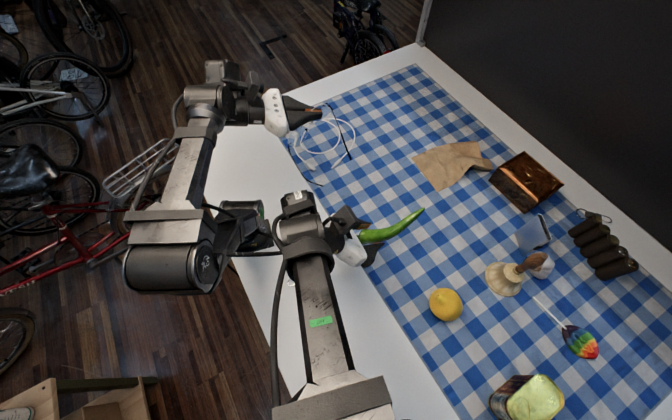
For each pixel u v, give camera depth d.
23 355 1.440
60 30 2.140
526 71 0.834
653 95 0.625
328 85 1.021
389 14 2.842
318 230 0.394
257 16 2.835
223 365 1.416
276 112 0.570
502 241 0.740
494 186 0.817
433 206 0.789
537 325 0.646
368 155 0.872
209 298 1.567
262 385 1.376
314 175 0.839
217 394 1.360
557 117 0.817
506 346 0.626
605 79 0.685
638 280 0.692
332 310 0.296
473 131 0.916
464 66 1.009
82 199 1.863
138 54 2.562
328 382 0.240
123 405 1.207
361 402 0.225
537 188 0.735
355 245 0.529
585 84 0.724
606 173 0.773
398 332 0.641
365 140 0.900
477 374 0.601
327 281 0.328
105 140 2.096
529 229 0.691
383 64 1.073
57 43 1.956
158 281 0.337
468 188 0.816
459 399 0.581
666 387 0.589
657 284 0.687
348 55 2.544
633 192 0.738
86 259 1.369
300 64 2.489
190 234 0.347
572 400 0.580
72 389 0.936
